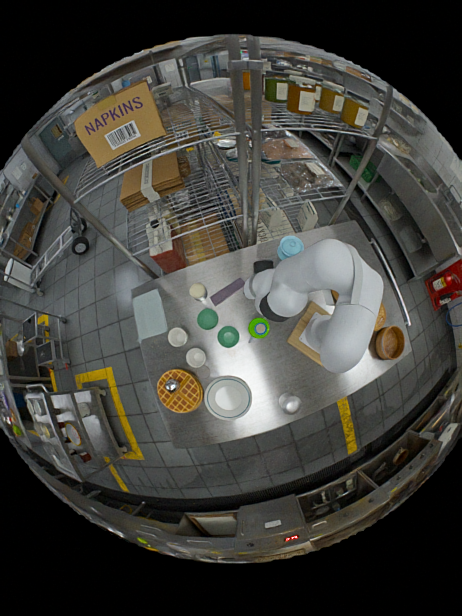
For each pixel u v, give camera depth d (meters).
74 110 1.301
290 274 0.337
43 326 1.543
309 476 1.191
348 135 1.709
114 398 1.419
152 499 1.066
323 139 1.796
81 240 1.694
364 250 0.785
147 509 0.995
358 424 1.210
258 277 0.500
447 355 1.205
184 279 0.802
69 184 2.540
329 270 0.253
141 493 1.088
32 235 1.914
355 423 1.218
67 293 1.759
